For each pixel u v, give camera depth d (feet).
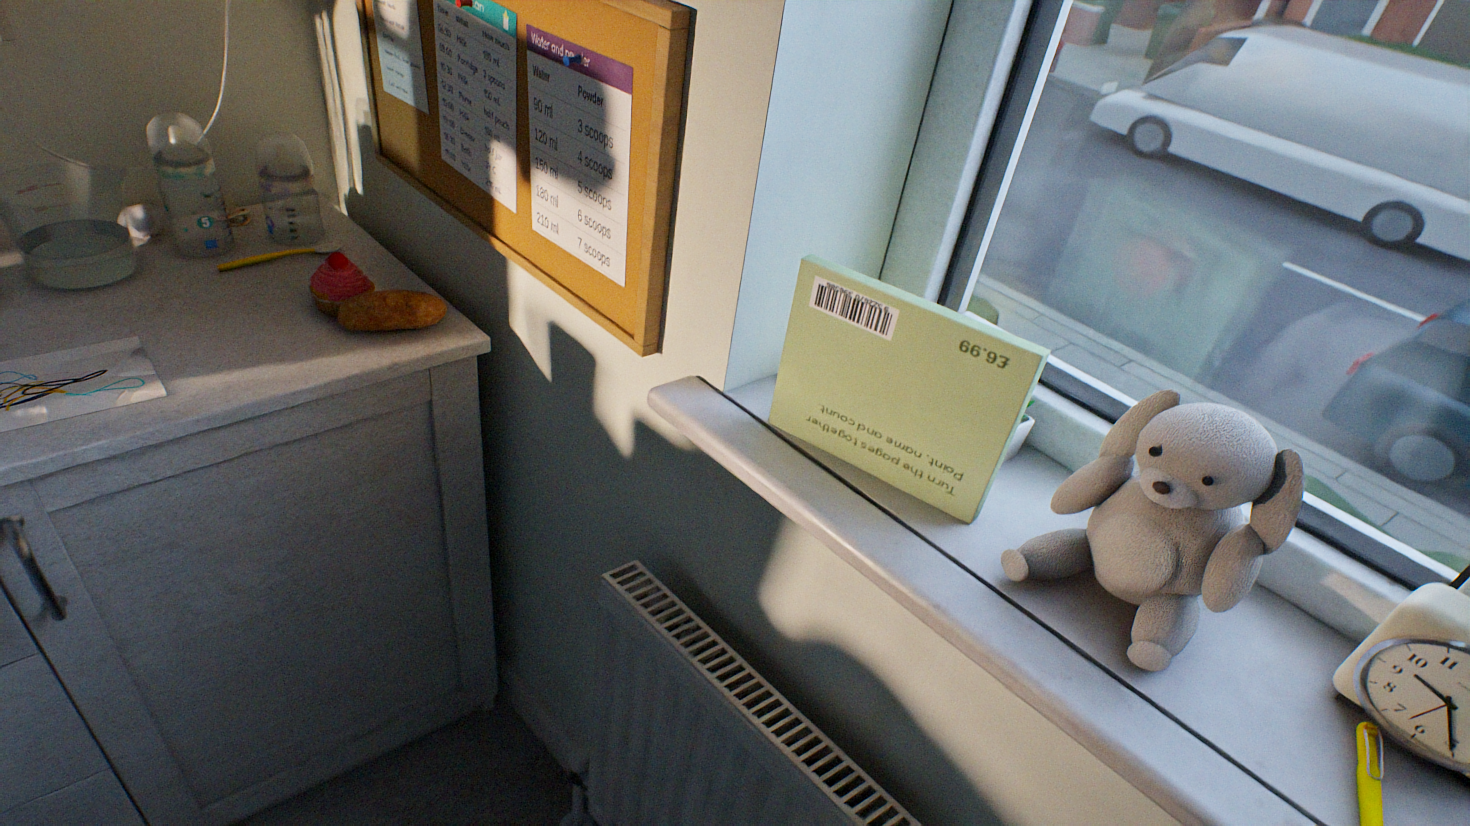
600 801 4.168
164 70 3.739
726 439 2.520
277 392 3.129
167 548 3.301
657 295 2.720
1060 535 2.168
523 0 2.638
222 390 3.109
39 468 2.785
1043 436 2.567
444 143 3.329
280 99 4.064
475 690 4.935
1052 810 2.302
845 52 2.185
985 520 2.353
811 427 2.502
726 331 2.579
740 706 2.820
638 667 3.241
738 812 3.073
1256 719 1.928
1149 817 2.070
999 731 2.342
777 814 2.866
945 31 2.345
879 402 2.320
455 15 2.944
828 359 2.353
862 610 2.585
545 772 4.990
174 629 3.536
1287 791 1.795
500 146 3.036
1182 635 1.974
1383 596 2.039
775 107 2.159
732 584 3.060
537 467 3.896
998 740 2.358
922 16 2.263
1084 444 2.476
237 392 3.108
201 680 3.774
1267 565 2.212
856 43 2.188
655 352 2.864
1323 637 2.132
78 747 3.569
